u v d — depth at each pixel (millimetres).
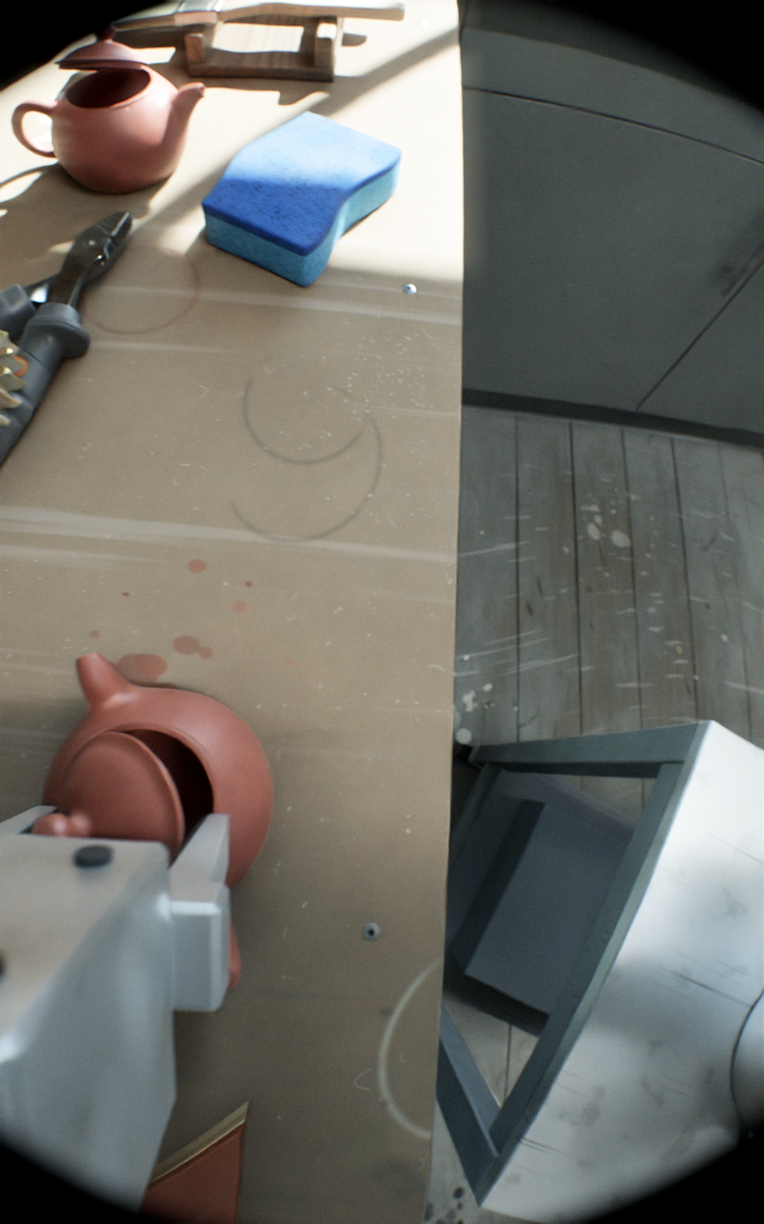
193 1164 167
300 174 273
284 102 327
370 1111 193
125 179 281
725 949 367
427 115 333
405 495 259
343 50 349
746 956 366
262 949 206
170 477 252
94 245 262
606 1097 336
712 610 1247
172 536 245
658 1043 347
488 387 1151
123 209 292
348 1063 198
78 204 291
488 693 1155
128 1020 73
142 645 232
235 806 177
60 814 138
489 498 1270
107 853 85
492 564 1229
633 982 357
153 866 88
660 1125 331
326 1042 199
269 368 271
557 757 659
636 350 1005
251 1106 190
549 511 1275
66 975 57
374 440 265
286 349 274
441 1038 523
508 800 890
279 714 229
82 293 274
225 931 108
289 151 277
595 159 663
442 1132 934
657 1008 353
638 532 1282
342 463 261
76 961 59
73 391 259
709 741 405
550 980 733
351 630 241
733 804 394
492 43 533
